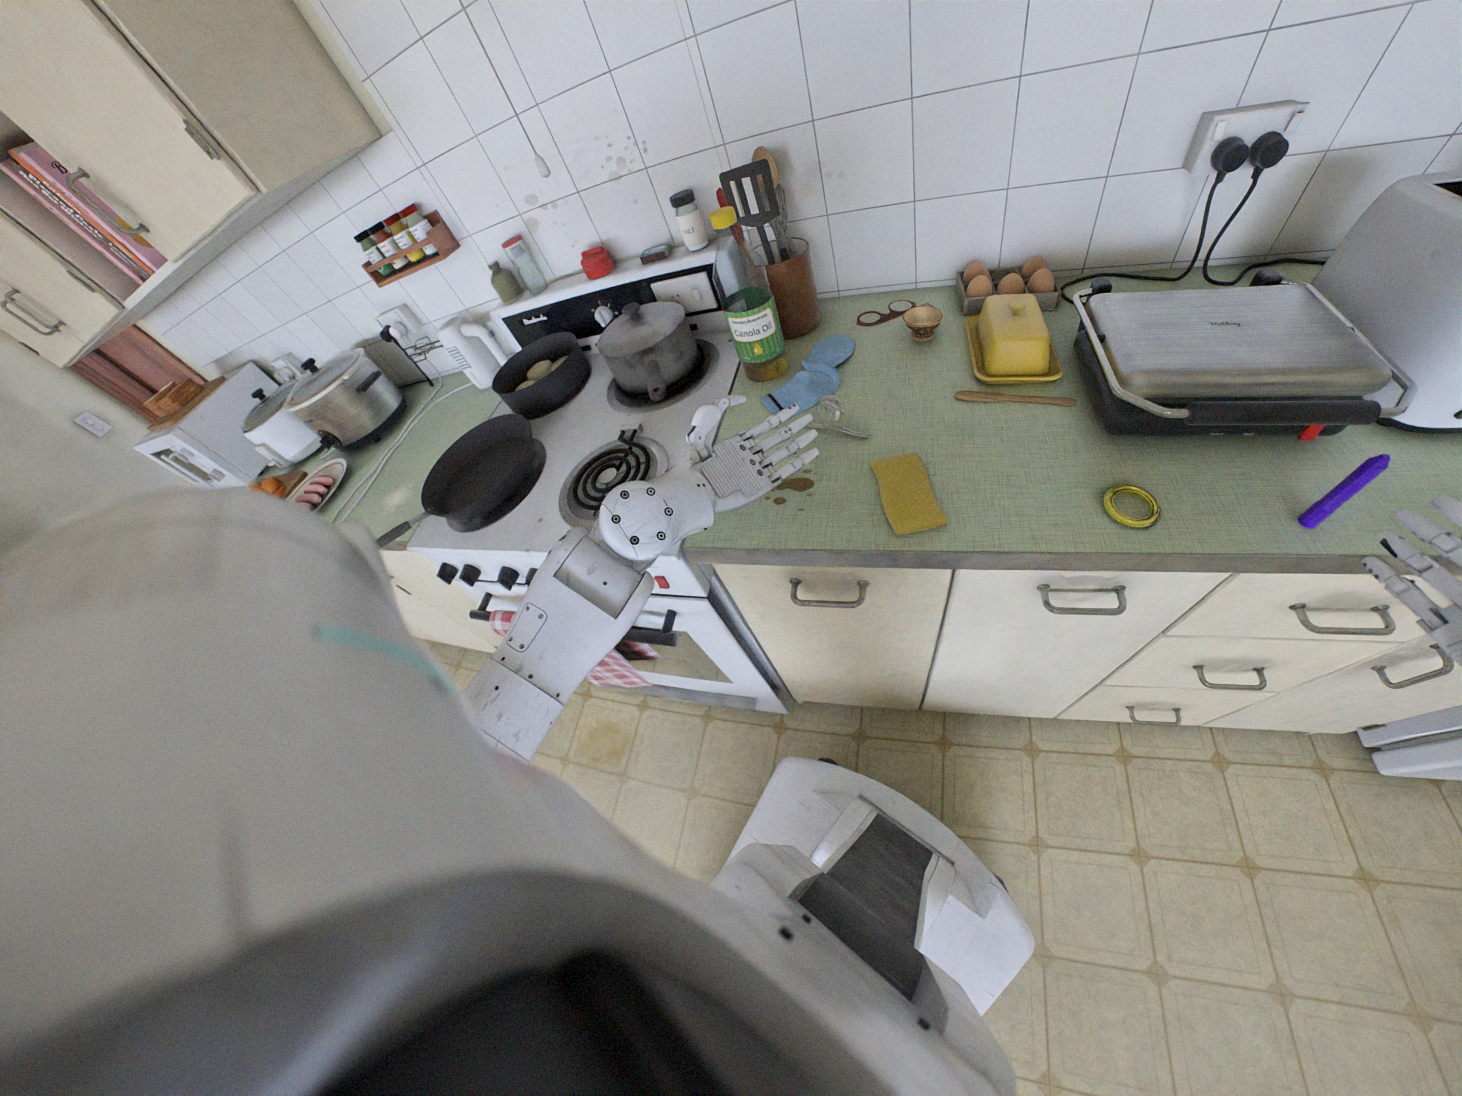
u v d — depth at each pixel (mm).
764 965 96
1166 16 438
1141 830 892
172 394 1168
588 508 685
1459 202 334
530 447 774
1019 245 707
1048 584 537
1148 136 537
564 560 395
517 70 620
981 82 539
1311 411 349
